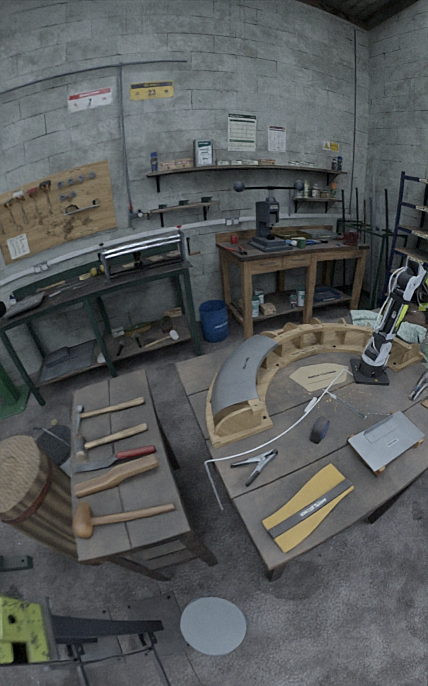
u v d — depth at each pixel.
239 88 1.641
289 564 1.162
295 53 1.484
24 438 0.838
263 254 2.206
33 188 1.396
